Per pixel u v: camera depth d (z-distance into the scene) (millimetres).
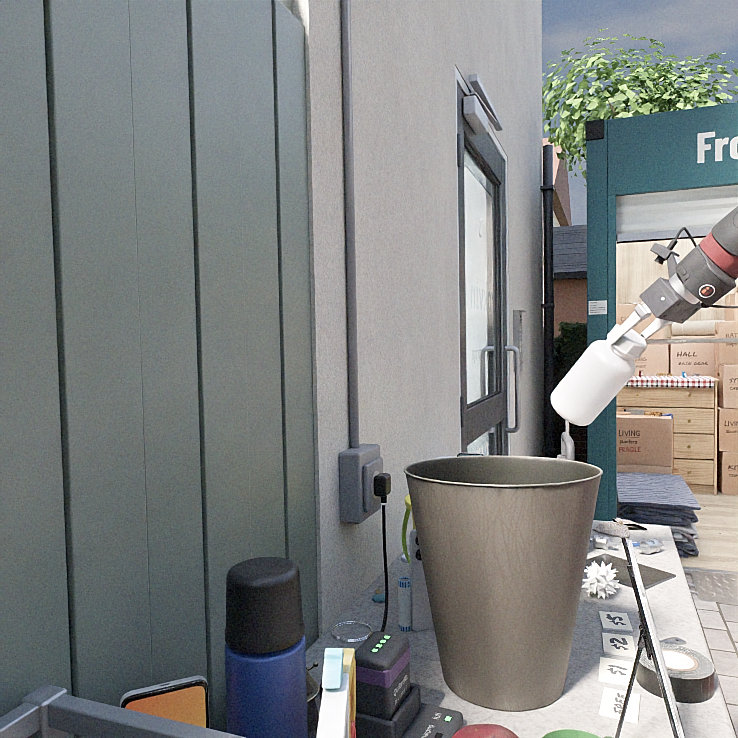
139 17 651
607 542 1404
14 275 514
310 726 732
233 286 805
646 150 3356
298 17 998
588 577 1148
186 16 724
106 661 602
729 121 3213
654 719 781
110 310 607
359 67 1193
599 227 3458
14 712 479
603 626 1029
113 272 611
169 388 694
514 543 778
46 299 543
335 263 1087
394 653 734
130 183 633
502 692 799
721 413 4959
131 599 633
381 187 1306
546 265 4296
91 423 585
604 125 3423
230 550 798
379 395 1293
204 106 748
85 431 578
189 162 728
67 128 559
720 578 3260
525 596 785
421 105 1584
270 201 901
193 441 734
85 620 578
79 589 571
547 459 942
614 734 753
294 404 960
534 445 3925
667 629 1021
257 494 867
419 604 1029
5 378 506
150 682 659
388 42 1349
